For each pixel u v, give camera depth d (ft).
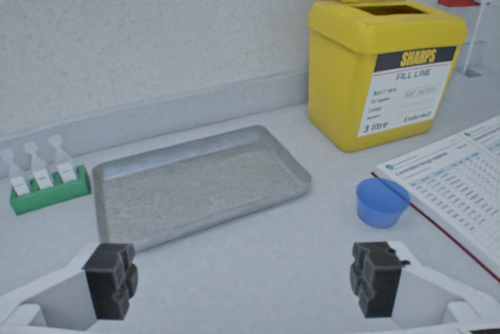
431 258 1.150
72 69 1.468
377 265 0.300
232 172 1.536
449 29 1.380
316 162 1.595
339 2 1.546
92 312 0.296
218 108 1.844
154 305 1.025
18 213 1.315
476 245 1.120
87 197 1.413
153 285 1.080
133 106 1.638
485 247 1.110
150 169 1.558
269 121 1.904
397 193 1.406
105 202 1.385
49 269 1.117
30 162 1.549
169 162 1.596
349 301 1.031
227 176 1.513
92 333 0.182
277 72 1.953
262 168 1.558
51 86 1.464
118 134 1.681
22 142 1.477
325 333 0.952
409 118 1.648
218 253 1.179
